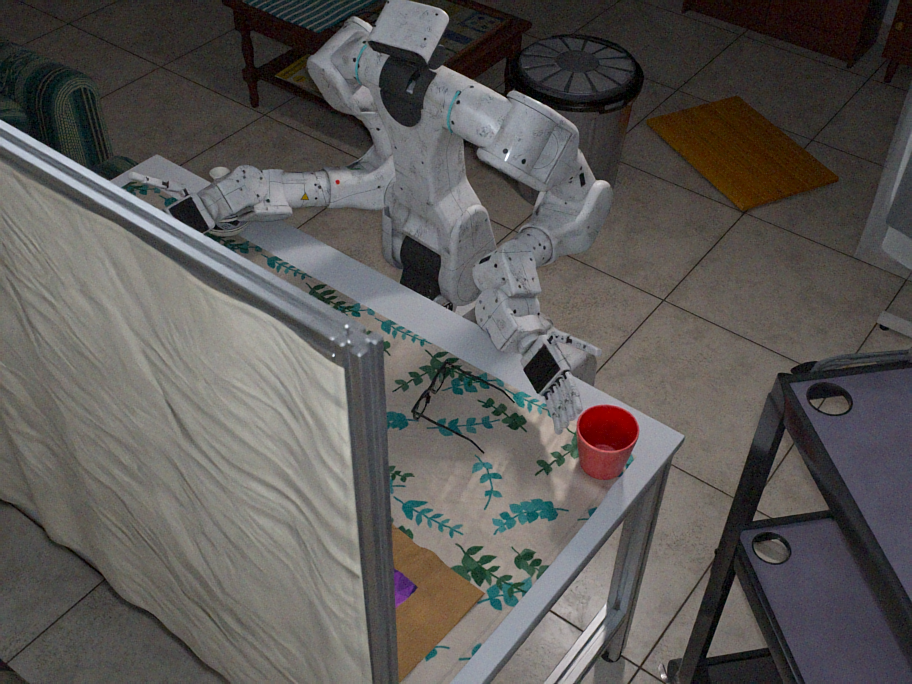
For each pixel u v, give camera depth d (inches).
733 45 176.56
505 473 72.56
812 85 167.91
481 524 69.48
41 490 63.36
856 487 57.57
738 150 151.69
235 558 48.88
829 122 160.29
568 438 74.94
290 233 90.81
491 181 147.53
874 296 131.94
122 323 42.35
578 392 72.59
